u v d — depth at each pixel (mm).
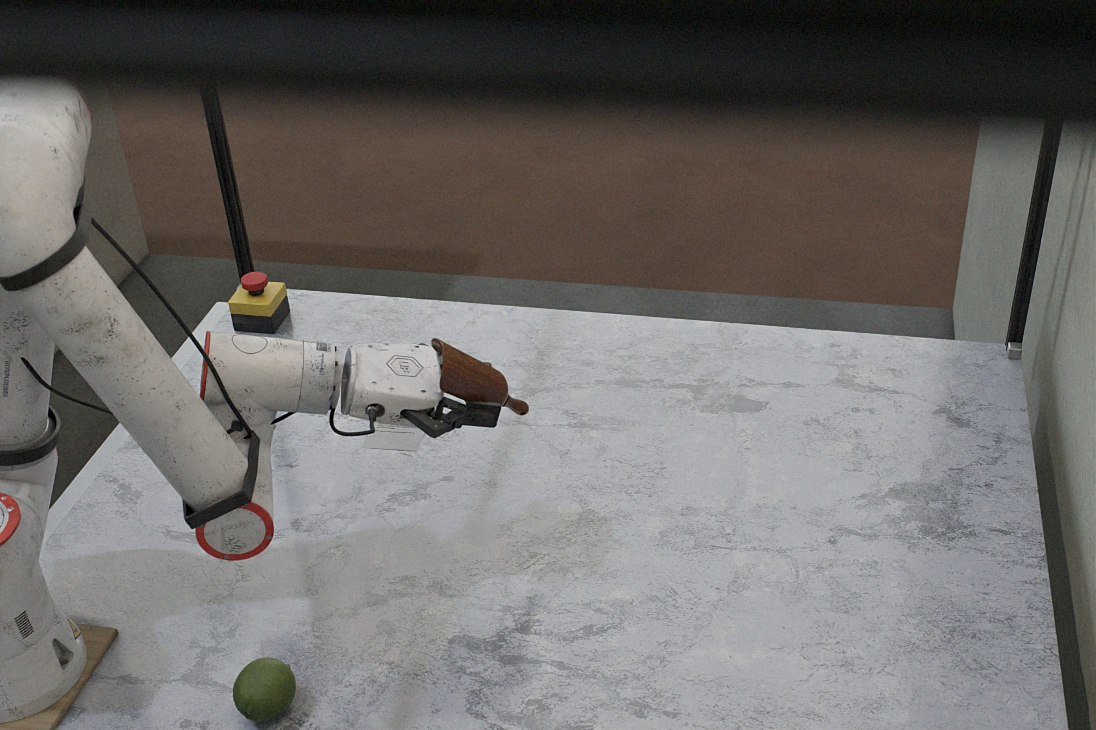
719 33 106
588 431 1781
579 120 110
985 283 2766
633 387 1861
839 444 1731
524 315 2035
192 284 3730
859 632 1453
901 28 104
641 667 1427
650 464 1716
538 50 107
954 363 1871
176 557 1612
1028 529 1577
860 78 102
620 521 1626
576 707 1385
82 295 1187
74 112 1275
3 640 1359
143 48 115
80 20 116
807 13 105
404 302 2085
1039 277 2071
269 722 1389
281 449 1782
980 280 2861
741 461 1712
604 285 3612
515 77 109
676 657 1436
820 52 102
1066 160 1916
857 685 1391
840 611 1481
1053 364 1883
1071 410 1723
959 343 1912
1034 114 101
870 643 1439
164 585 1572
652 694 1395
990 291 2671
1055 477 1796
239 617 1521
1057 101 100
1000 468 1674
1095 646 1471
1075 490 1654
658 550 1579
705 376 1875
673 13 107
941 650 1426
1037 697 1366
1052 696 1366
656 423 1789
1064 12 100
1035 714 1348
